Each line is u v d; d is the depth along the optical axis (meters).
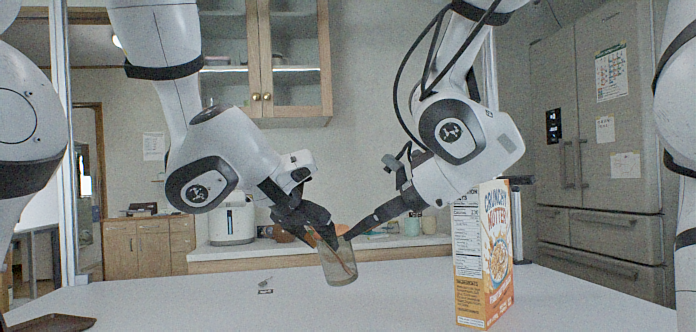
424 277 1.180
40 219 3.093
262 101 1.622
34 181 0.203
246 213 1.656
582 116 1.681
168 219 3.602
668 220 1.398
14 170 0.187
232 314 0.924
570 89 1.744
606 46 1.538
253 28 1.618
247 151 0.576
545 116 1.922
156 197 3.861
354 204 1.991
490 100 1.458
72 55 3.484
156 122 3.864
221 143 0.560
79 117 5.312
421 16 2.038
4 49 0.194
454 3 0.540
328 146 1.976
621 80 1.476
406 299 0.976
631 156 1.449
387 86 2.014
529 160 2.108
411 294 1.015
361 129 1.997
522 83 2.105
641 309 0.832
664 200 1.397
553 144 1.873
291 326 0.829
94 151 5.677
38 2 1.814
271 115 1.625
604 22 1.542
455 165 0.599
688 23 0.270
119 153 3.821
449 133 0.562
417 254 1.570
